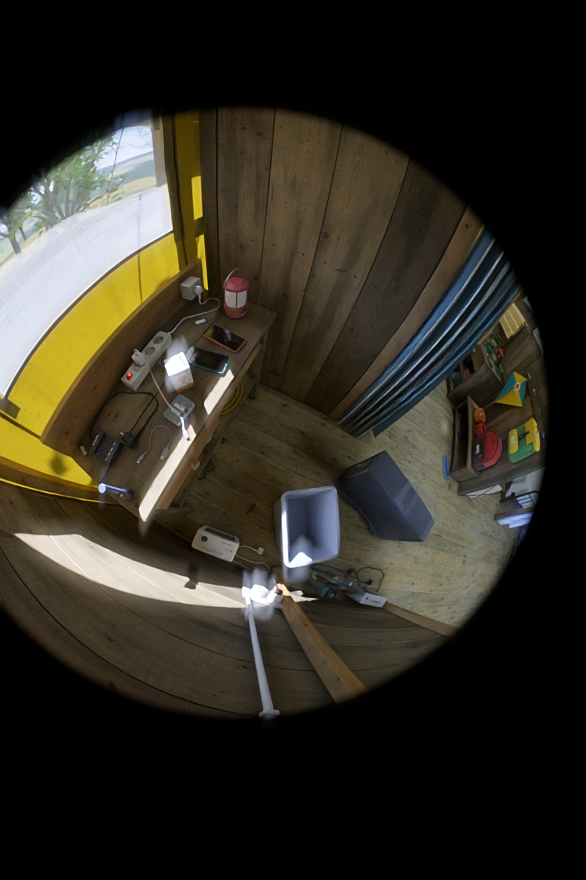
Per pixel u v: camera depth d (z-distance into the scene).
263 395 1.620
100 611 0.226
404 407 1.105
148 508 0.598
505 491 1.187
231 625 0.422
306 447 1.484
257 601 0.683
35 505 0.396
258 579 1.059
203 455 1.149
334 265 0.653
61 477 0.704
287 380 1.463
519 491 0.814
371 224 0.420
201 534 1.038
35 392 0.472
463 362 1.518
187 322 0.864
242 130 0.227
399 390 0.923
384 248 0.473
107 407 0.717
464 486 1.230
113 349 0.649
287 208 0.519
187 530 1.262
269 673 0.206
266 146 0.284
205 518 1.297
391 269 0.526
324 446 1.488
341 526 1.275
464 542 1.063
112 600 0.290
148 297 0.697
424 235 0.324
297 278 0.794
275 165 0.357
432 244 0.329
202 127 0.218
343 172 0.288
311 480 1.404
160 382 0.756
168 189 0.441
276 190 0.461
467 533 1.098
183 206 0.573
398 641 0.321
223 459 1.444
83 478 0.860
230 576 0.923
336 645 0.364
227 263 0.879
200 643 0.280
